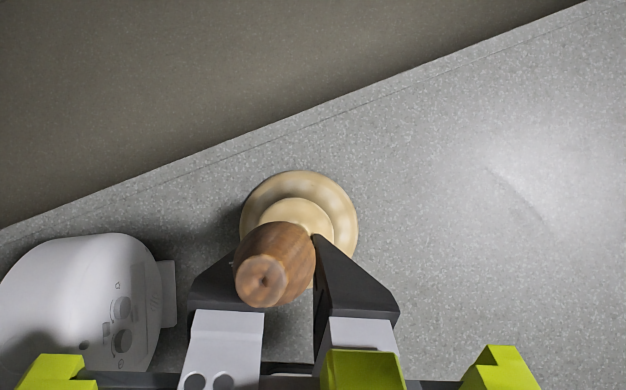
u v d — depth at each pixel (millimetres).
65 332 148
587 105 245
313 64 1169
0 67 1165
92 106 1161
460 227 242
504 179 243
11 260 240
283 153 243
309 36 1172
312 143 244
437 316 239
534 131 244
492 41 247
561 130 244
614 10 248
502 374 115
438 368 238
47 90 1163
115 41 1170
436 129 244
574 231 242
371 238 241
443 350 238
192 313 116
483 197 242
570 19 248
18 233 241
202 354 107
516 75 246
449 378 238
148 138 1158
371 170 243
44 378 103
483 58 246
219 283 123
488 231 242
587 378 238
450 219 242
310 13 1176
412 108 245
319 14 1175
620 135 244
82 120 1159
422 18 1176
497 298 240
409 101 245
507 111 245
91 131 1158
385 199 242
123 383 109
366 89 245
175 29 1172
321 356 127
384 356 106
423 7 1178
